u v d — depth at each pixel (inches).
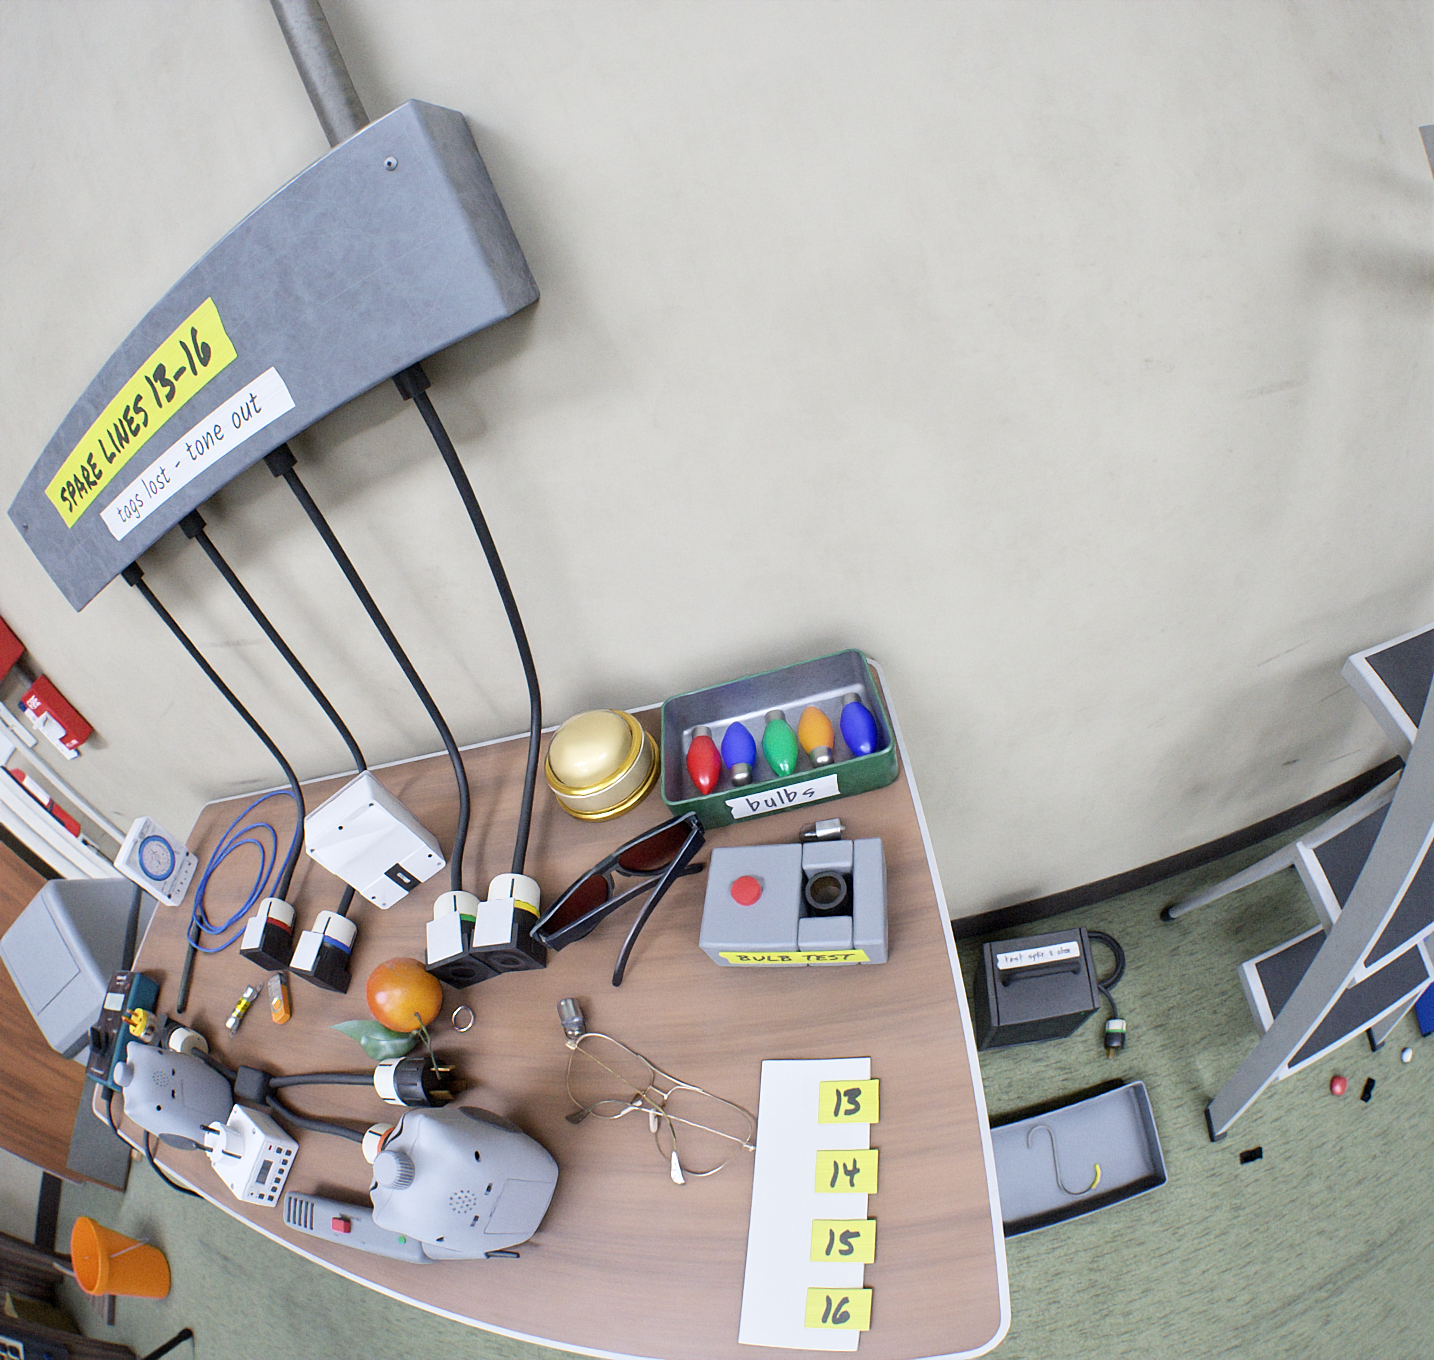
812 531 17.71
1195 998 30.00
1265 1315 10.66
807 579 18.92
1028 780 26.87
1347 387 12.06
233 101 7.30
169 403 10.61
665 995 14.27
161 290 10.50
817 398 14.85
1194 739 25.37
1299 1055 18.01
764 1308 7.84
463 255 9.60
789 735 17.95
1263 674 22.13
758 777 18.36
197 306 9.11
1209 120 7.67
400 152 7.84
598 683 21.98
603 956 15.57
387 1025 13.65
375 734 24.02
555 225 11.53
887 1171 9.63
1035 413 14.77
